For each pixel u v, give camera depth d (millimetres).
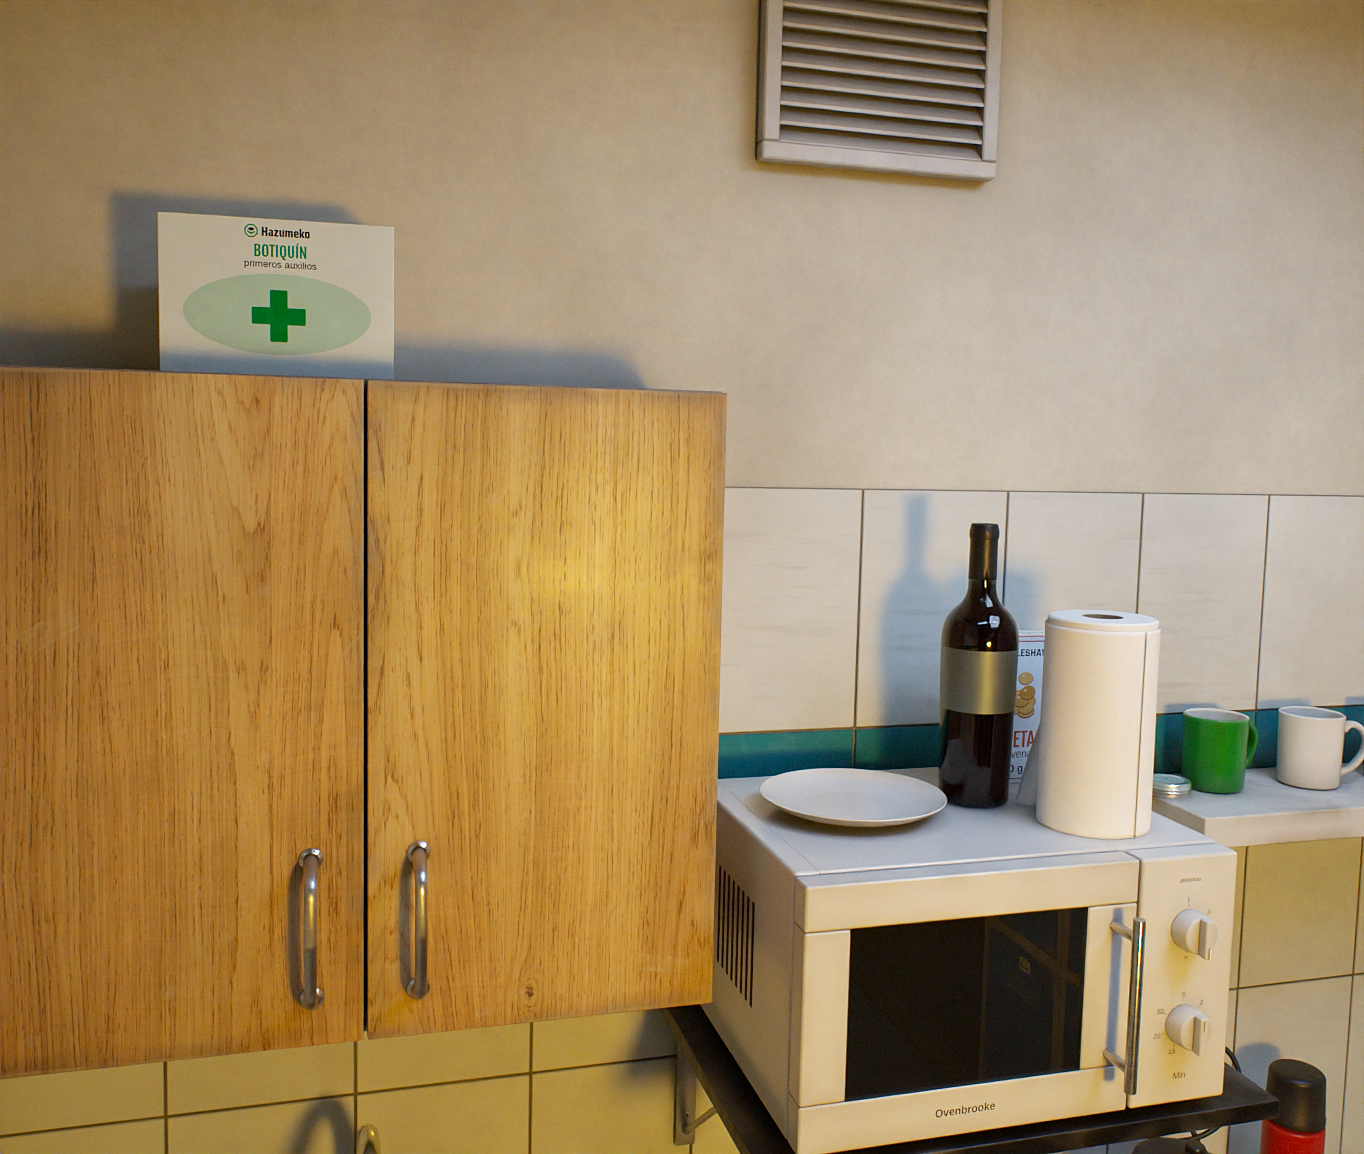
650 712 1167
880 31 1448
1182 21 1582
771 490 1480
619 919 1177
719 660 1182
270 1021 1095
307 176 1307
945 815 1316
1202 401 1642
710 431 1159
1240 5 1604
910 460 1531
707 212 1431
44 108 1233
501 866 1141
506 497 1111
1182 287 1618
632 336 1420
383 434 1077
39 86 1230
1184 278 1617
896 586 1538
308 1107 1393
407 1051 1419
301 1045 1104
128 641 1034
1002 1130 1199
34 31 1225
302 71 1297
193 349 1145
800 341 1477
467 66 1342
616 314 1412
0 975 1030
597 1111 1490
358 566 1081
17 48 1222
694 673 1176
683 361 1439
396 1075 1418
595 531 1137
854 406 1504
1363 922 1795
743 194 1441
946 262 1521
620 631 1152
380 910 1113
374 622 1089
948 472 1547
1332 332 1690
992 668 1321
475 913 1138
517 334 1383
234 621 1056
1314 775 1597
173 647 1044
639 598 1154
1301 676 1723
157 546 1034
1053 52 1535
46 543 1010
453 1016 1141
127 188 1260
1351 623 1739
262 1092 1377
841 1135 1128
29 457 1001
